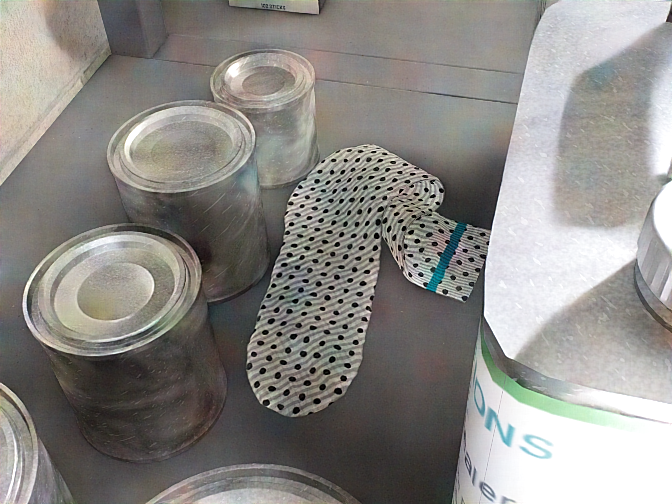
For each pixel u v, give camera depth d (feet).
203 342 1.316
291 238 1.754
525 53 2.259
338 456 1.392
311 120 1.838
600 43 0.836
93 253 1.332
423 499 1.331
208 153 1.517
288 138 1.803
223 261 1.572
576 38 0.844
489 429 0.645
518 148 0.721
